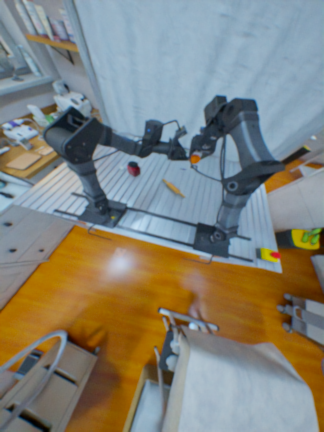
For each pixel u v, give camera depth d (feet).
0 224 2.335
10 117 2.853
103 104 2.738
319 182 4.290
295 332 3.493
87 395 2.682
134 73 2.122
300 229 4.348
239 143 0.985
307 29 1.403
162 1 1.448
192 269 4.341
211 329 3.292
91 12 1.629
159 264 4.275
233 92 2.042
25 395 1.845
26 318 3.157
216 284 4.196
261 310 3.980
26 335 3.008
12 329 3.027
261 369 1.702
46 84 3.256
